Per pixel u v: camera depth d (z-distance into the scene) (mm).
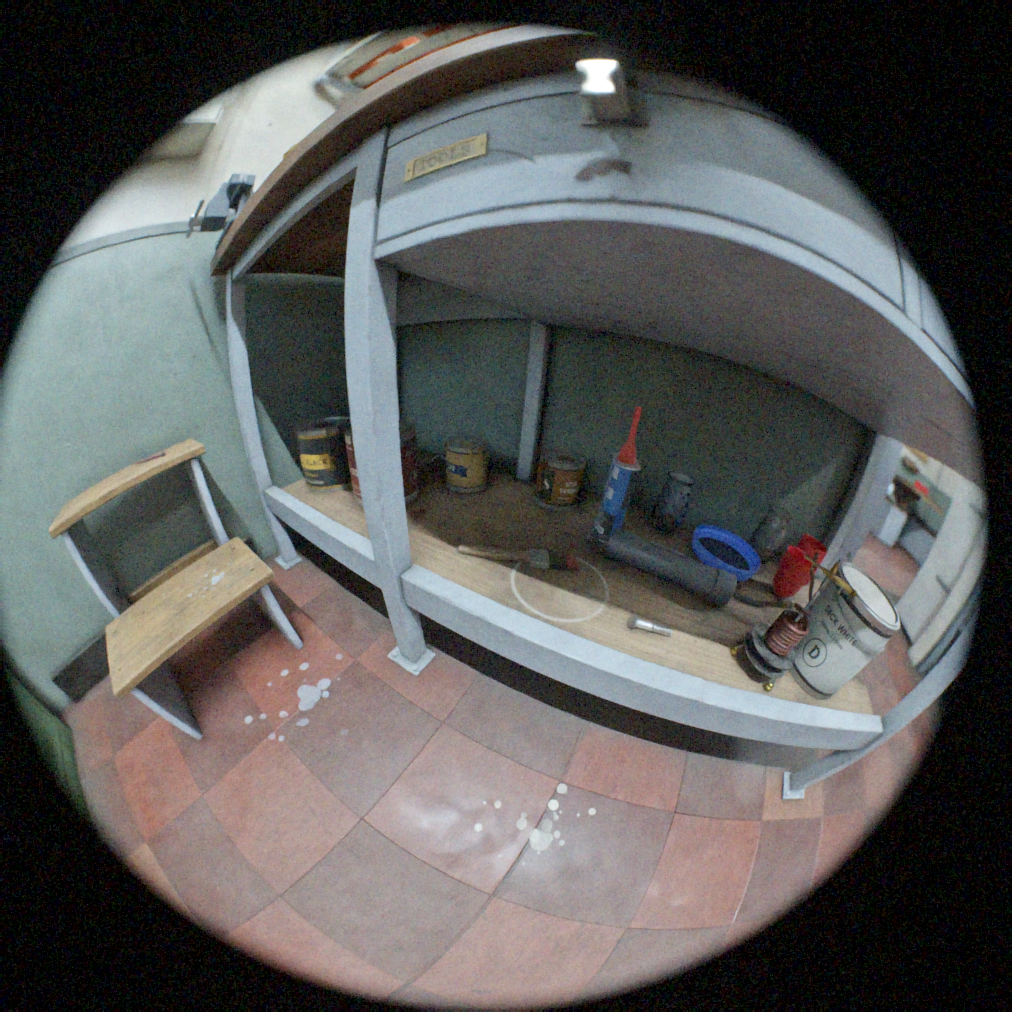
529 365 632
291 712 380
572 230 123
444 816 271
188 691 328
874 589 152
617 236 117
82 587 203
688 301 196
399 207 144
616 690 276
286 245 309
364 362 237
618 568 474
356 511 599
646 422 595
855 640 138
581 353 597
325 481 652
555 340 612
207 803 160
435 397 869
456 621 369
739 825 157
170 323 282
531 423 702
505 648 342
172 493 434
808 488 408
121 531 314
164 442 383
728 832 156
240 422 507
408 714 424
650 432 600
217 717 313
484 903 140
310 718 380
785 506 463
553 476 607
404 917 105
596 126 52
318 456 615
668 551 427
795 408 367
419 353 819
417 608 409
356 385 256
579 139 64
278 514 604
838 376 148
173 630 253
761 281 91
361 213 154
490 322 666
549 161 85
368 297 201
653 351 509
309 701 409
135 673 166
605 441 671
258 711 359
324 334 668
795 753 223
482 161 99
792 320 114
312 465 626
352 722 393
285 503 550
